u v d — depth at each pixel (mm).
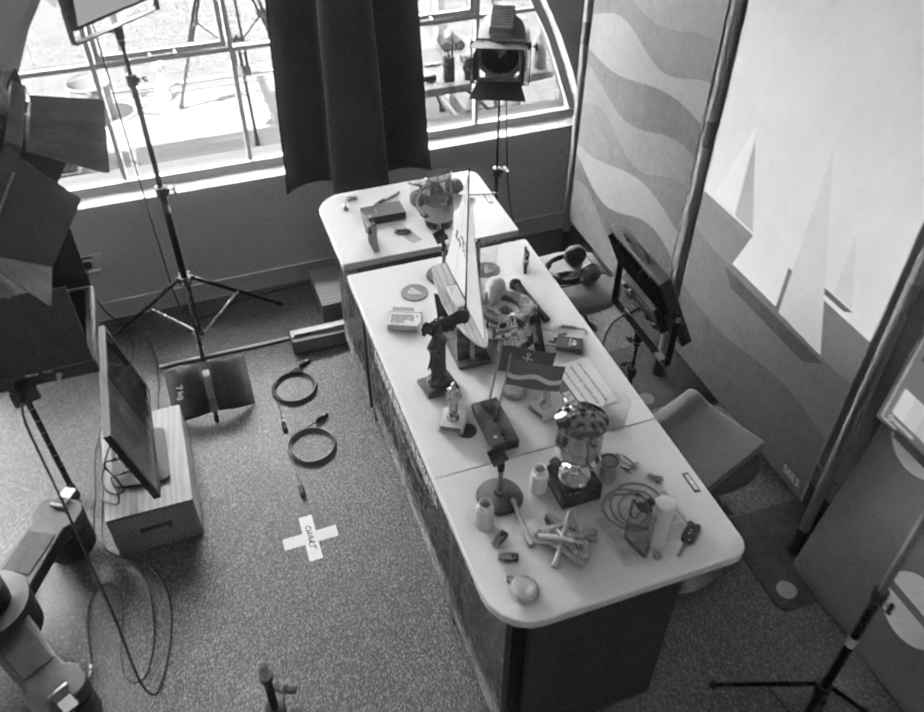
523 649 2762
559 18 3846
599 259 3410
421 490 2823
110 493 2985
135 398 3040
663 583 2083
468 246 2448
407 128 3807
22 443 3440
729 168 2909
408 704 2624
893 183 2242
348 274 3323
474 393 2567
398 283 2983
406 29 3525
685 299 3363
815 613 2859
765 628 2818
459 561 2474
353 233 3223
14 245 1140
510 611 2012
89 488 3265
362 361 3487
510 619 2001
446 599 2900
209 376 3482
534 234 4568
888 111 2208
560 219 4585
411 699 2636
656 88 3240
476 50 3273
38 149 1086
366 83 3429
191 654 2749
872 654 2689
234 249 4035
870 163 2303
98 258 3818
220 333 3959
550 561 2117
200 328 3749
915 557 2499
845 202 2423
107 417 2682
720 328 3170
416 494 2937
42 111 1170
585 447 2091
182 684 2673
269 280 4199
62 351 1948
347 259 3092
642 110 3371
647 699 2635
